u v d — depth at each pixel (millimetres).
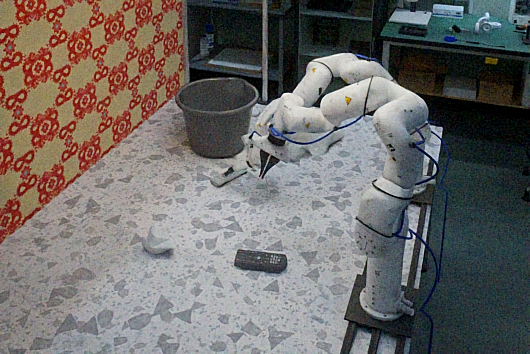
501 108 4495
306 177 2287
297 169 2341
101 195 2173
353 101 1540
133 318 1625
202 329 1590
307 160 2404
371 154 2449
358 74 2016
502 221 3220
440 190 3497
